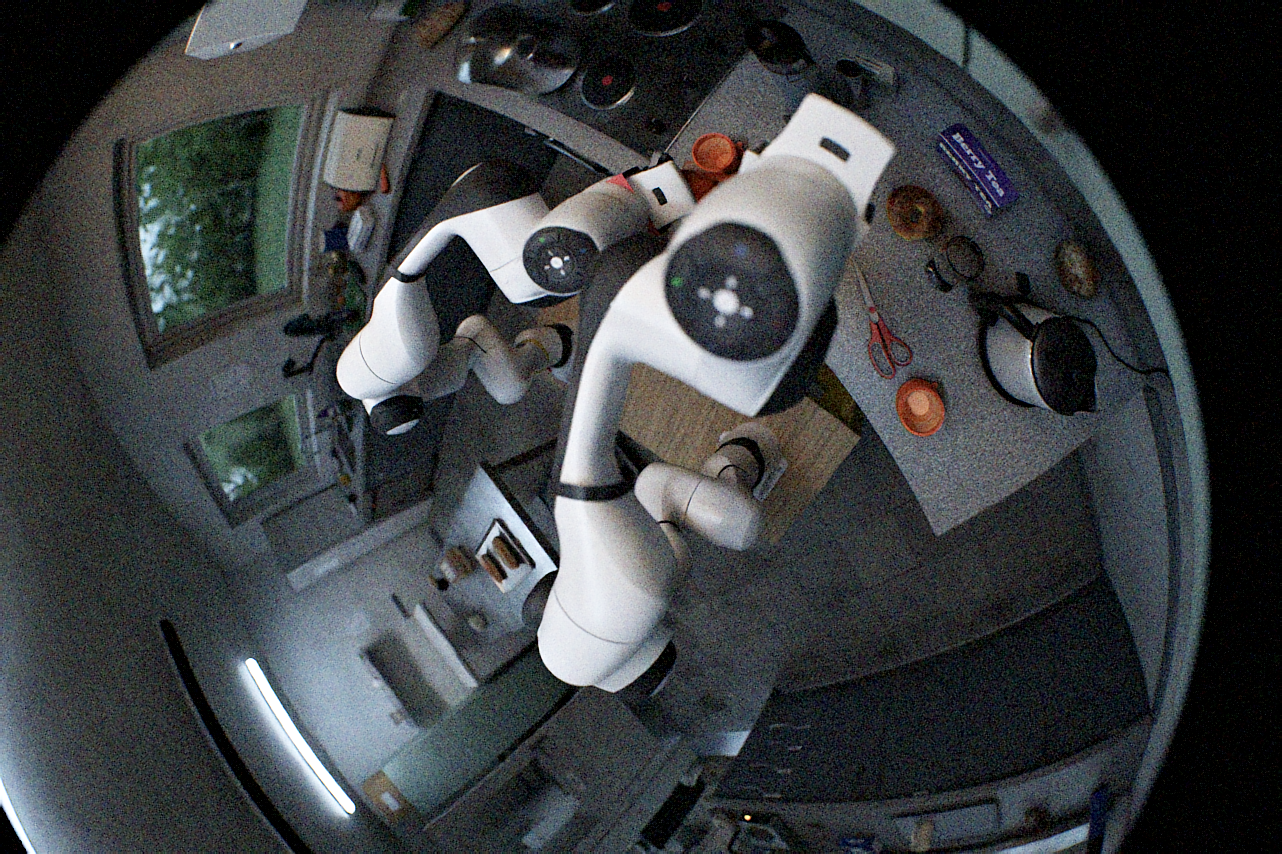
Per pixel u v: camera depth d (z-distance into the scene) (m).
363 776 3.075
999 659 0.853
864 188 0.132
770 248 0.119
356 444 2.566
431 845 3.009
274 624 3.302
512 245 0.328
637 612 0.315
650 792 2.706
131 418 1.211
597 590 0.316
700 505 0.637
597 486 0.305
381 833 2.549
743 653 2.194
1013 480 0.376
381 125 0.856
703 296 0.153
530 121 0.632
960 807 0.569
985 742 0.664
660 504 0.646
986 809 0.490
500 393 0.857
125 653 0.711
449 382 0.770
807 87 0.223
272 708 2.267
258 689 2.270
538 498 2.549
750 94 0.352
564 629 0.347
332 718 3.205
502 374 0.838
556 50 0.400
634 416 1.099
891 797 0.848
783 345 0.149
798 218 0.116
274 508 3.137
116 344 0.840
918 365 0.445
